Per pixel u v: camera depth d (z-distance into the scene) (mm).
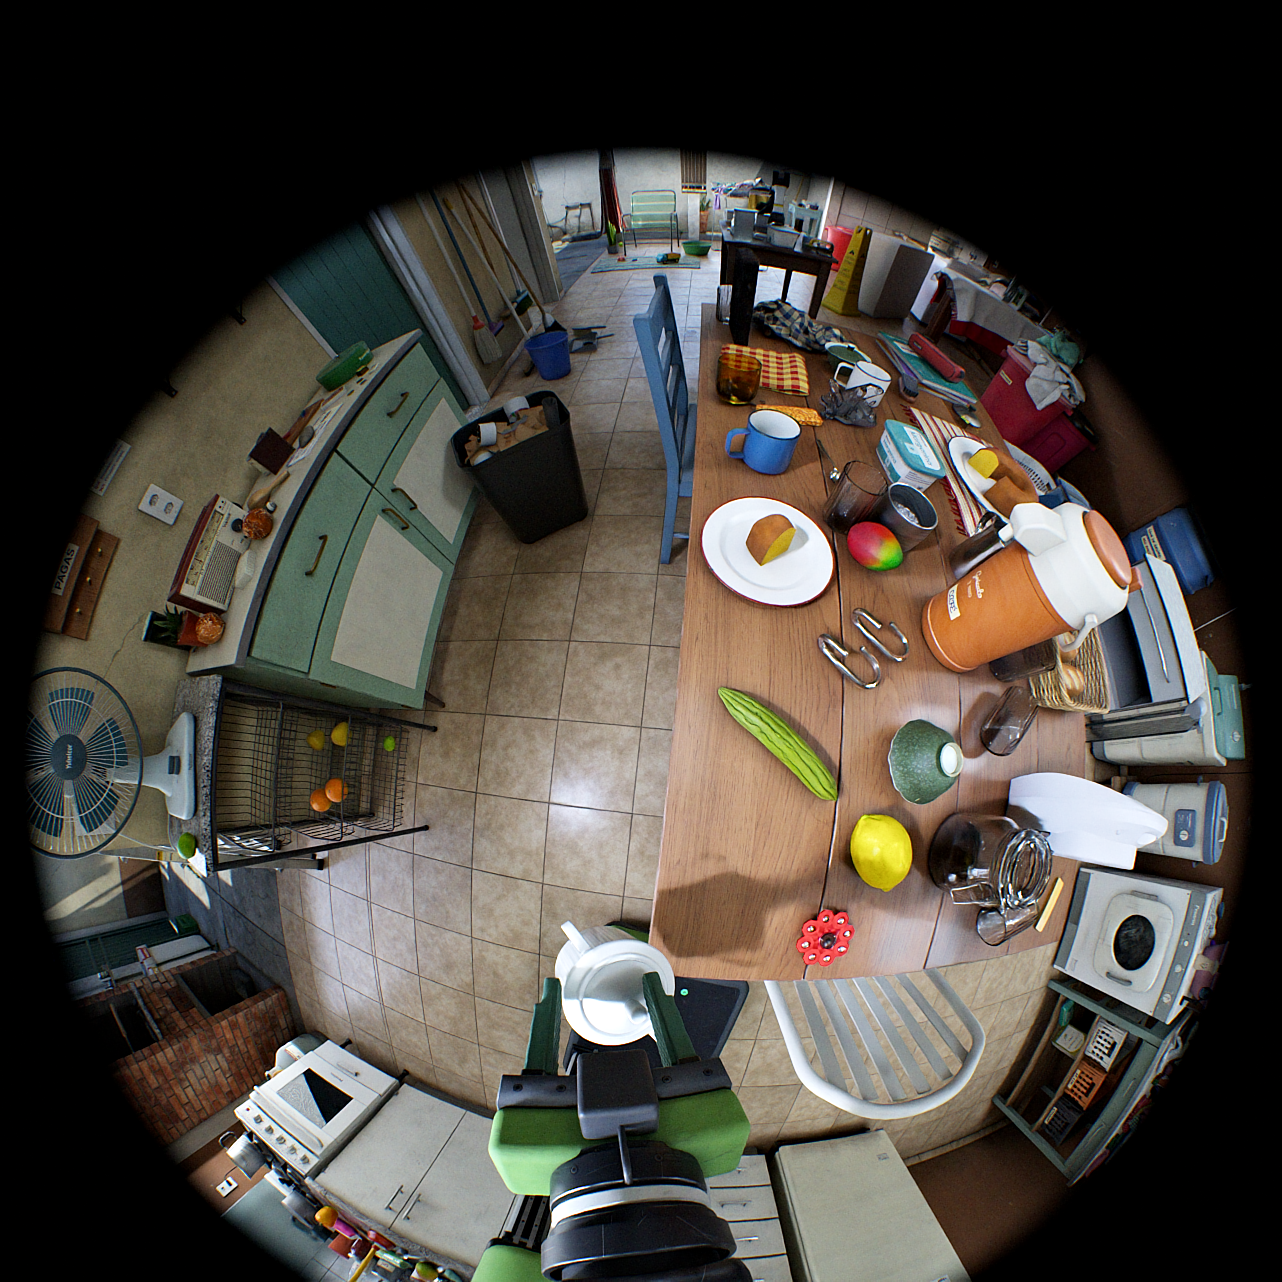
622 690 1203
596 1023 231
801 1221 552
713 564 404
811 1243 437
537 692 1227
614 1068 116
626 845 1182
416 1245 326
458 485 962
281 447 388
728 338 437
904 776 352
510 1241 239
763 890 399
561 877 1195
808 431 415
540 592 1243
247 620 402
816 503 410
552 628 1233
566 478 978
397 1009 1236
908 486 329
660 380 459
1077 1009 789
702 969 400
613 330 1317
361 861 1270
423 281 460
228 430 271
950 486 387
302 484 410
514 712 1231
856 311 1142
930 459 333
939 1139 951
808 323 388
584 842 1194
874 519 381
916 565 395
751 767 406
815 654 404
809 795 399
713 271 1318
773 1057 1101
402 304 535
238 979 1279
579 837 1196
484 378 1207
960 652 339
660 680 1194
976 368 1080
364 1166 570
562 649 1226
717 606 416
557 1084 121
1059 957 926
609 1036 233
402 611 890
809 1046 1091
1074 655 317
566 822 1201
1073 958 828
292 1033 1262
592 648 1218
